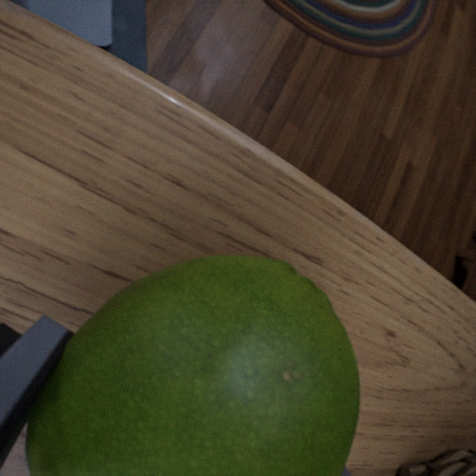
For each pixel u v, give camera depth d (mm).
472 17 1174
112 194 75
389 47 1001
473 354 140
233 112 847
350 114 977
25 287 70
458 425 148
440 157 1152
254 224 89
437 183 1159
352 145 992
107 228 76
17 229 68
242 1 814
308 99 920
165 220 80
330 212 97
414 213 1127
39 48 64
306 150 937
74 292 74
